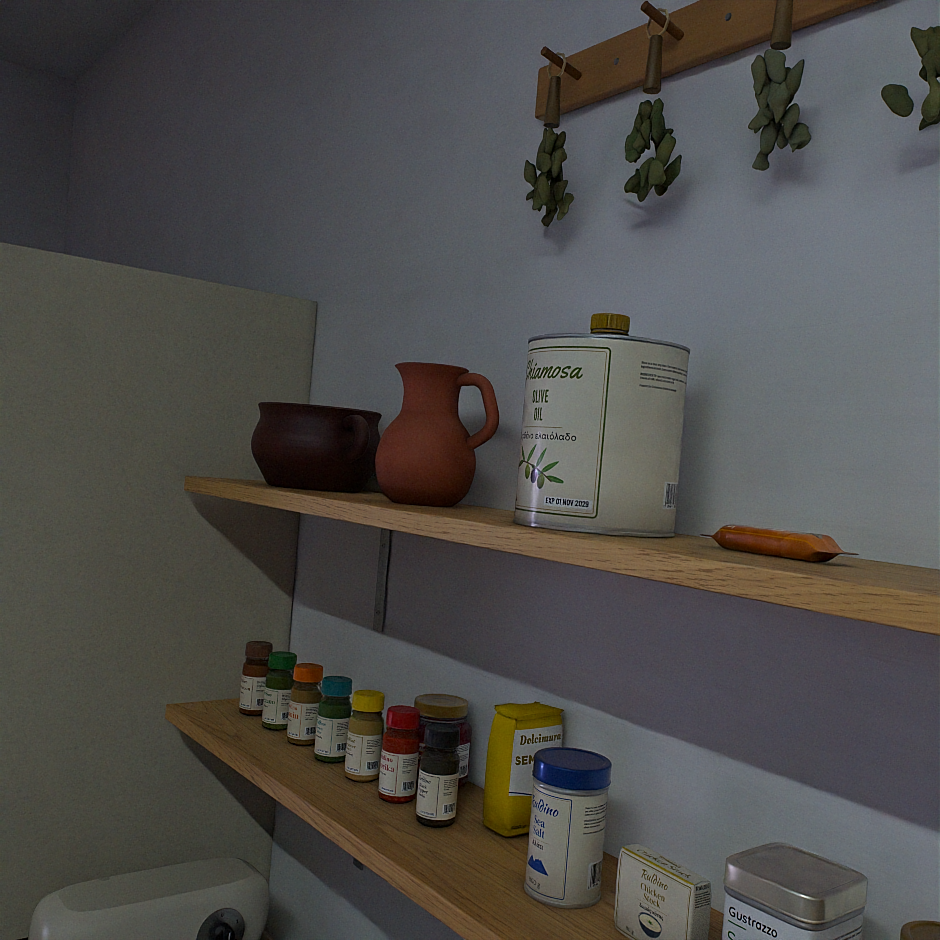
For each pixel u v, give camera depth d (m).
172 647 1.515
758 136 0.933
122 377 1.447
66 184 2.961
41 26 2.586
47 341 1.383
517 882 0.934
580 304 1.117
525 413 0.903
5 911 1.394
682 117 1.012
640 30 1.043
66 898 1.281
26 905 1.410
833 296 0.858
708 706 0.938
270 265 1.789
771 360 0.905
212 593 1.548
